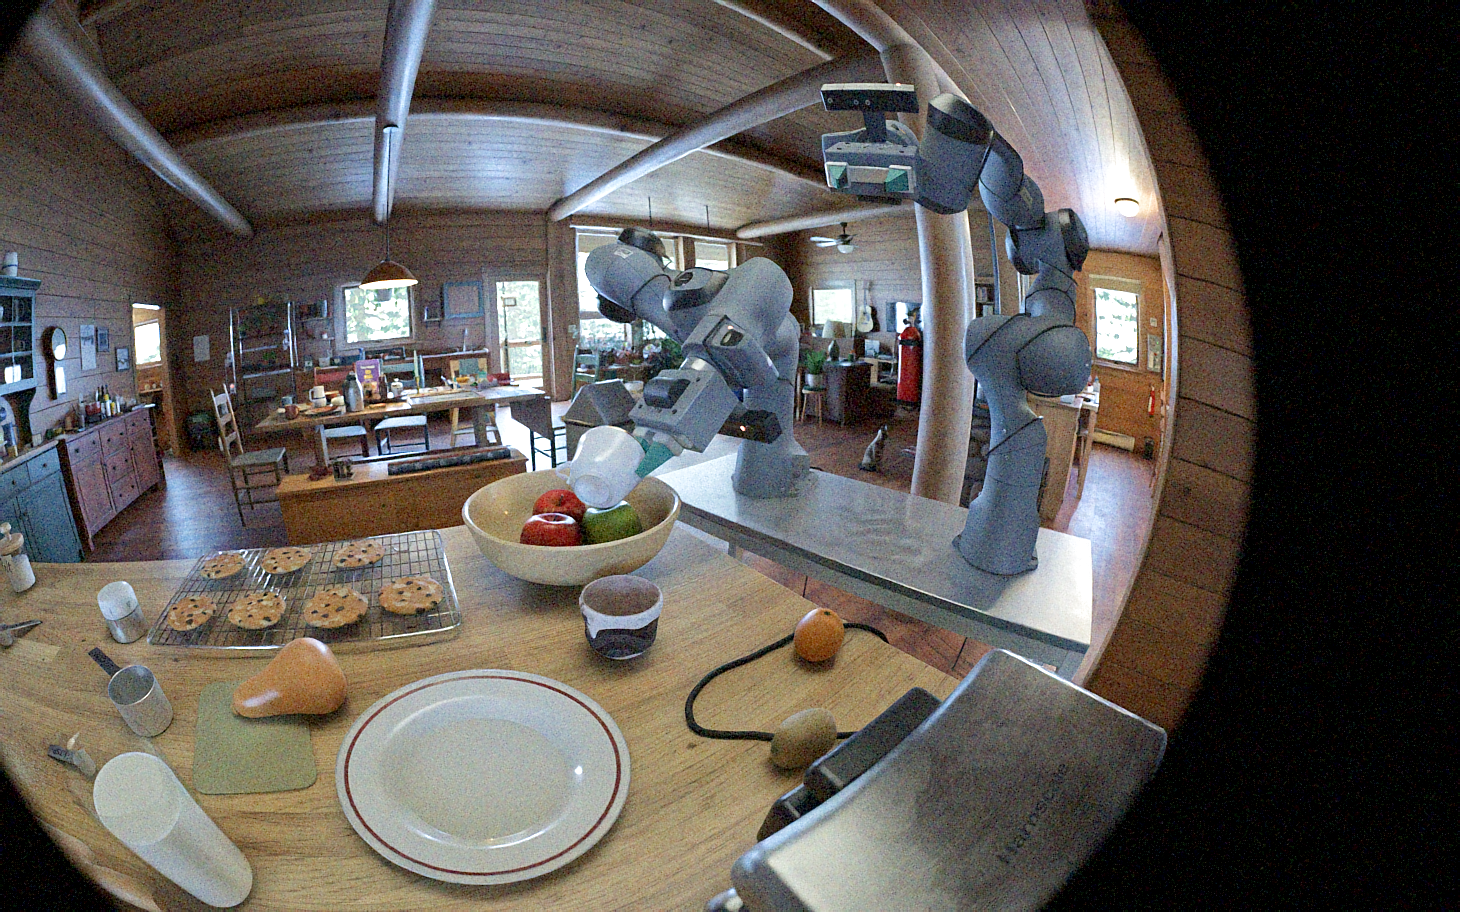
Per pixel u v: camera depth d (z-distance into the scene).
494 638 0.430
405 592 0.462
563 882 0.165
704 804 0.220
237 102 3.002
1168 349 1.378
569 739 0.281
